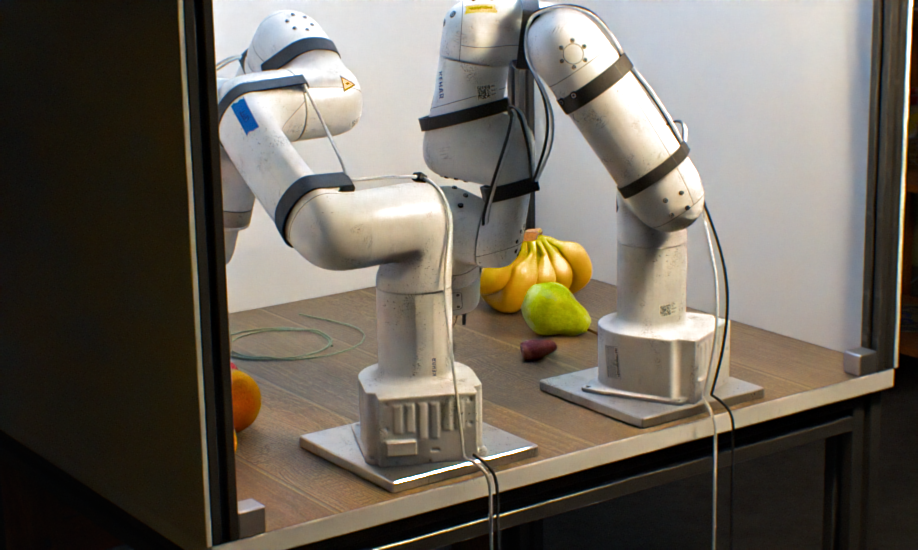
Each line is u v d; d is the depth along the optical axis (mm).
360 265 1924
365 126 2692
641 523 3738
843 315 2367
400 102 2718
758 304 2491
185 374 1767
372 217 1909
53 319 2013
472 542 3143
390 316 1975
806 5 2336
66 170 1921
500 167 2083
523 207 2116
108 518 2017
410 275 1959
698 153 2541
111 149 1824
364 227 1901
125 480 1922
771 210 2443
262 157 1948
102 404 1940
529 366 2347
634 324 2173
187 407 1775
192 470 1787
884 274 2267
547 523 3747
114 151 1819
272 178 1935
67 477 2094
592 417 2147
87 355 1952
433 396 1950
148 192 1771
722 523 3729
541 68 2007
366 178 1945
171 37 1682
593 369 2285
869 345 2304
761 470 4020
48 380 2052
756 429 2205
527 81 2809
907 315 4710
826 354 2373
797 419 2242
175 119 1701
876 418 2324
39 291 2033
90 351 1944
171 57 1688
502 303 2571
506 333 2496
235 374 2096
